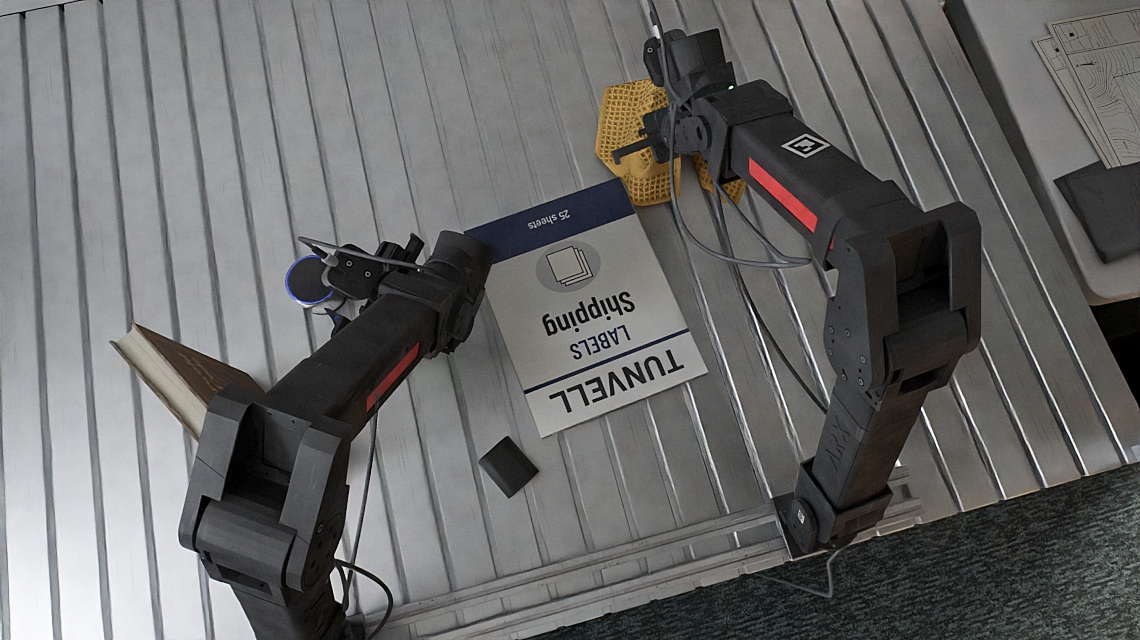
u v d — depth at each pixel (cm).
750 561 76.1
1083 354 85.3
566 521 78.9
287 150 91.6
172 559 77.2
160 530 78.1
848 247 42.5
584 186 90.7
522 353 82.7
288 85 94.4
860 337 44.6
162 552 77.4
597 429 81.9
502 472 77.2
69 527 78.0
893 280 42.4
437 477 80.1
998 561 162.9
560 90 94.7
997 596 160.7
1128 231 107.8
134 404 82.1
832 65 96.5
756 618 158.7
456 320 61.1
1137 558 163.5
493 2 98.6
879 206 45.1
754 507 78.0
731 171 59.6
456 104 93.9
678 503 79.7
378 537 78.2
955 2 122.3
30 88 93.7
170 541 77.8
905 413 51.3
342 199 89.7
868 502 61.4
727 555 76.2
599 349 83.0
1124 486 168.1
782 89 95.3
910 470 81.1
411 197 90.0
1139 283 105.9
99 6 98.2
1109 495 167.5
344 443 40.9
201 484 41.0
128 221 88.5
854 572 161.7
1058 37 117.6
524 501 79.5
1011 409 83.5
